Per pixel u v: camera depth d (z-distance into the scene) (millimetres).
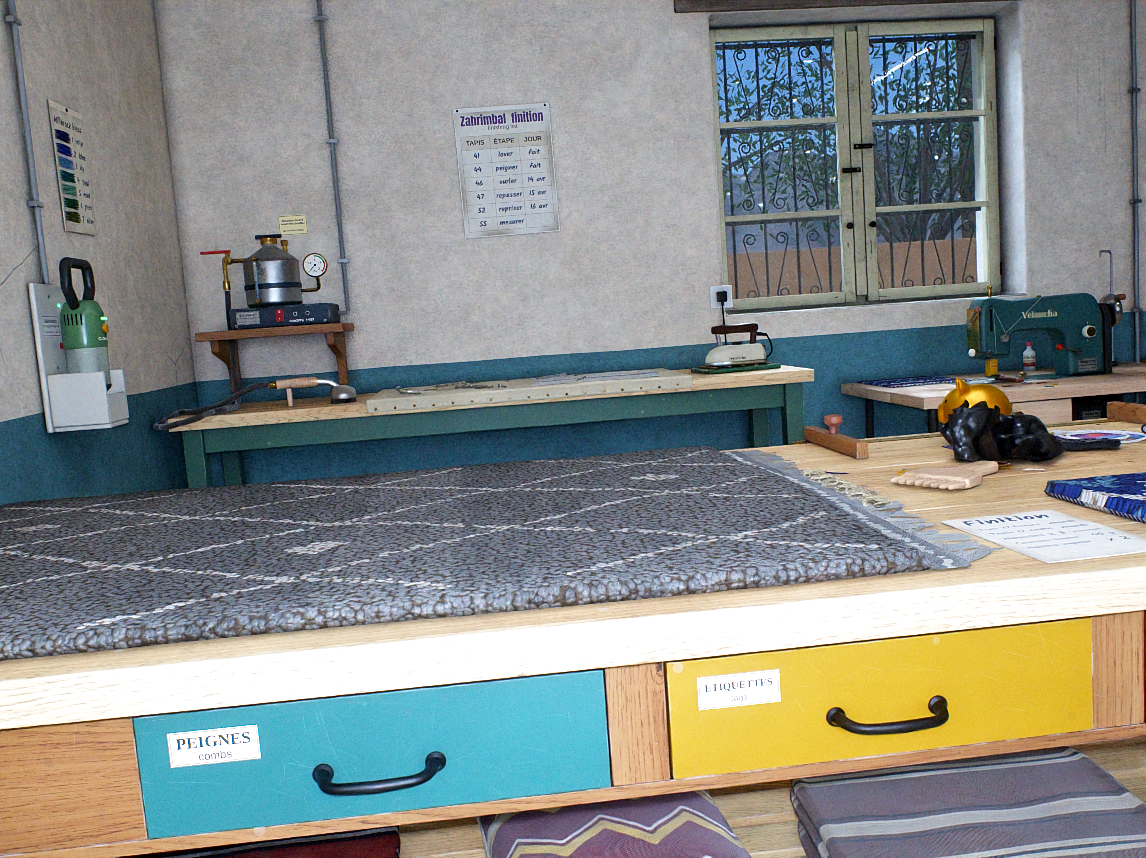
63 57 2526
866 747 1001
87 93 2669
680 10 3493
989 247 3883
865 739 1000
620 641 899
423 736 953
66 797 928
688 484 1456
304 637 911
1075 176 3713
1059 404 3046
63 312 2266
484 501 1432
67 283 2222
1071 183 3714
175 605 980
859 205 3809
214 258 3426
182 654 886
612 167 3534
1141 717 1034
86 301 2279
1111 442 1603
